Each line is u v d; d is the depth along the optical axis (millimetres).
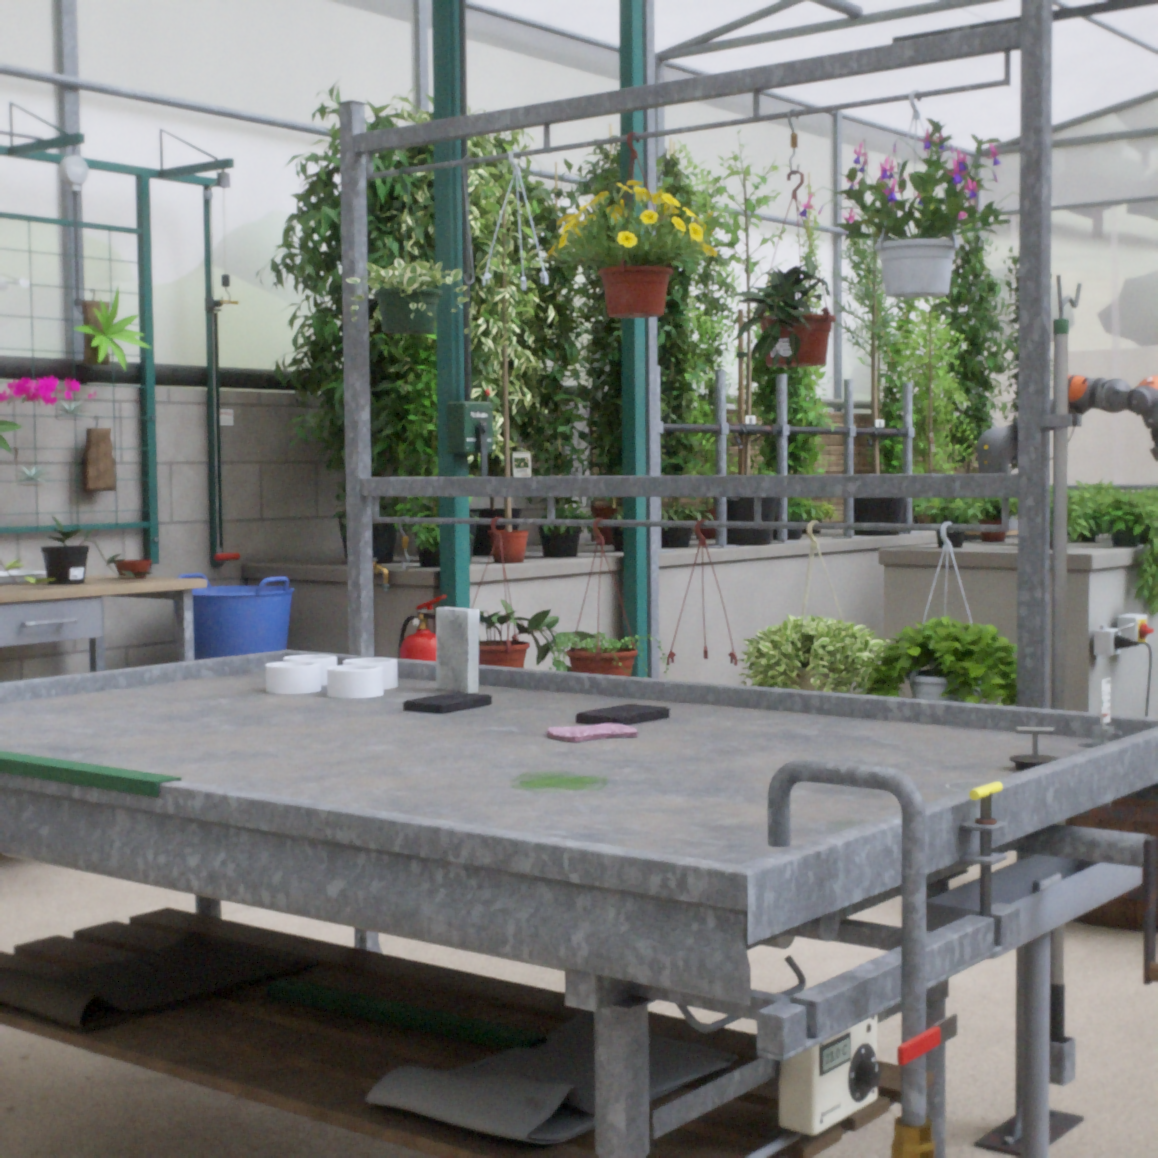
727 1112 2220
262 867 2050
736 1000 1656
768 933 1681
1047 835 2302
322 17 6642
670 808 2144
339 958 2938
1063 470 2924
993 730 2746
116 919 4541
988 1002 3769
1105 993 3825
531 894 1826
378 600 5902
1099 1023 3620
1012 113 10227
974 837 2023
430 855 1891
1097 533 5894
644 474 6482
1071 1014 3681
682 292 7100
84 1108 3193
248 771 2438
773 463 7859
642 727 2814
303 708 3078
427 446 6260
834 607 7779
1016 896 2492
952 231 3027
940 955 1880
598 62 7959
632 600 6482
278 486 6405
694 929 1705
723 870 1667
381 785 2320
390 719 2932
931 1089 2412
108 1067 3412
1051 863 2584
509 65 7484
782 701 2989
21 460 5563
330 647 6051
